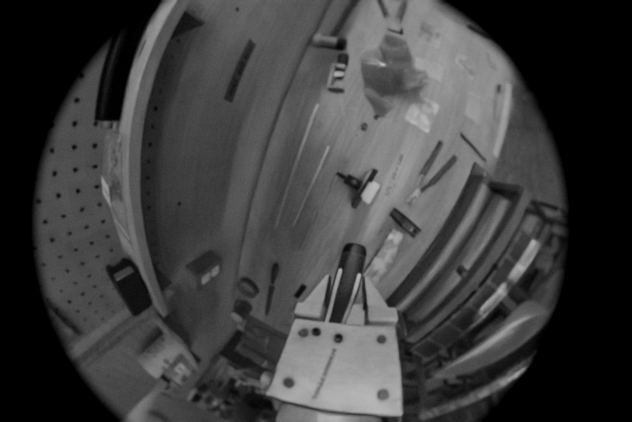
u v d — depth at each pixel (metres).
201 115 0.212
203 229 0.370
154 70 0.052
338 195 0.436
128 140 0.067
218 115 0.245
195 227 0.337
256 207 0.530
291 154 0.437
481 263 0.216
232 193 0.426
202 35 0.107
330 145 0.397
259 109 0.340
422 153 0.325
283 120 0.409
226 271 0.595
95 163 0.081
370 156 0.375
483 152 0.248
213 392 0.867
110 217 0.122
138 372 0.182
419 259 0.413
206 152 0.271
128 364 0.156
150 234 0.200
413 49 0.214
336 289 0.135
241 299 0.741
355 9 0.199
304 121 0.394
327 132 0.387
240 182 0.438
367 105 0.329
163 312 0.165
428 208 0.363
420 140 0.315
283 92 0.380
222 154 0.316
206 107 0.210
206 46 0.127
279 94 0.371
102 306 0.117
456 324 0.766
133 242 0.111
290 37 0.242
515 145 0.547
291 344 0.081
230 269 0.624
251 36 0.170
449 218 0.341
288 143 0.428
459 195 0.317
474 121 0.230
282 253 0.558
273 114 0.405
